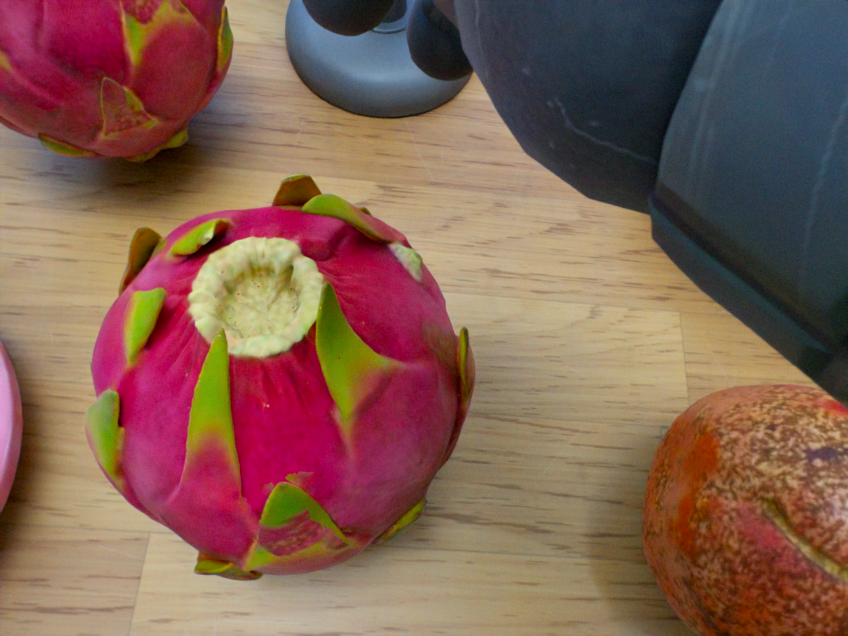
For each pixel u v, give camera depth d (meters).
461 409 0.166
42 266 0.246
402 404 0.137
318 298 0.125
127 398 0.135
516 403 0.243
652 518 0.194
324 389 0.130
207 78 0.228
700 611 0.176
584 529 0.227
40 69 0.189
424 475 0.152
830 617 0.155
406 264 0.156
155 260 0.146
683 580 0.179
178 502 0.133
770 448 0.167
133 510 0.217
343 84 0.276
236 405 0.126
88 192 0.260
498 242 0.268
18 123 0.210
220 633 0.205
